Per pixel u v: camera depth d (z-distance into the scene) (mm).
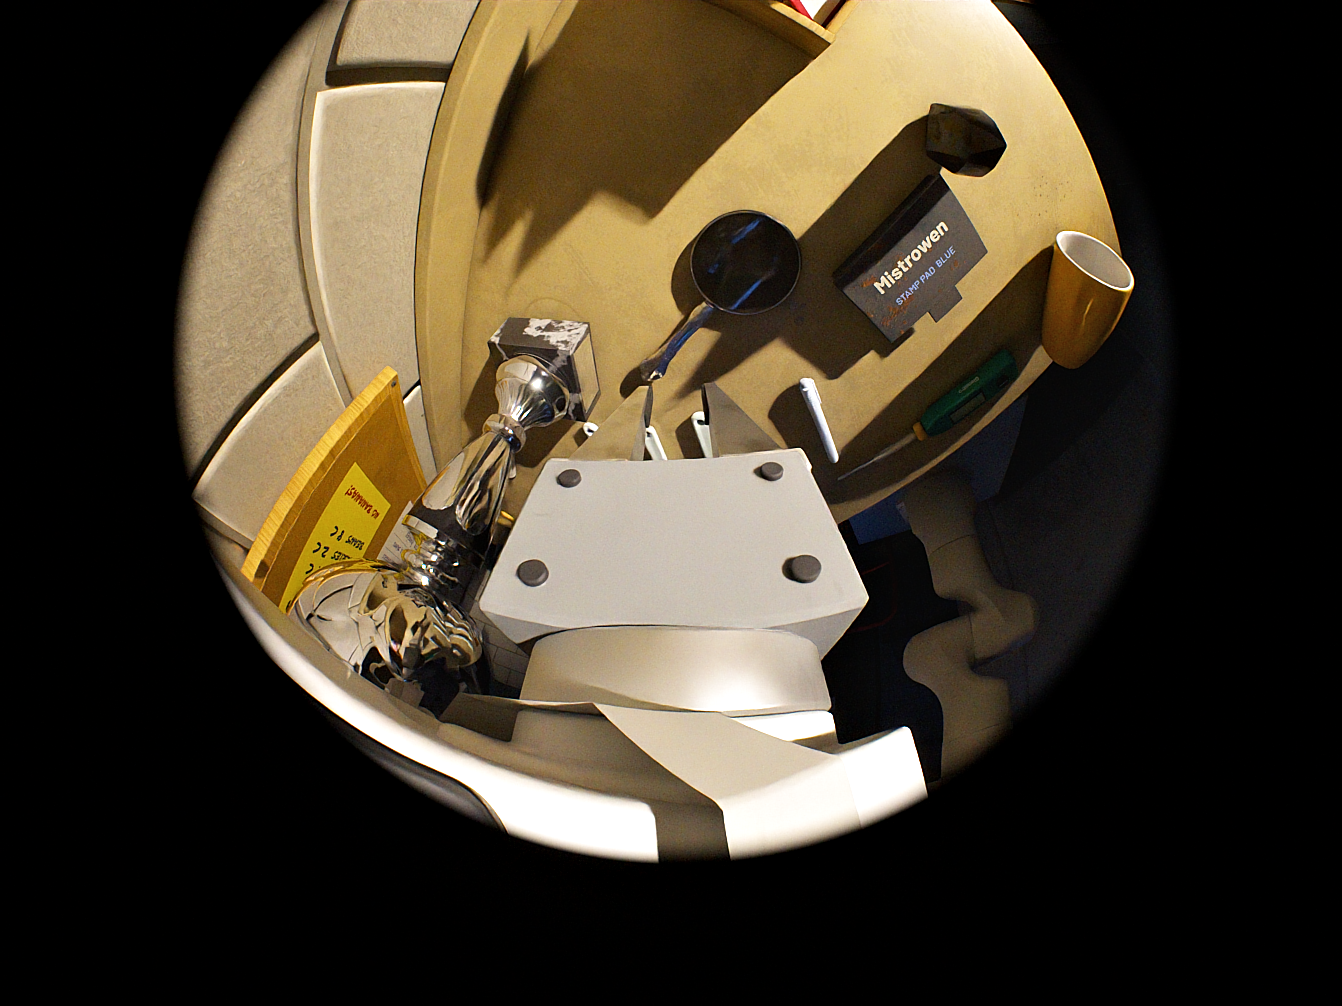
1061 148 99
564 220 226
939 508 442
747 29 130
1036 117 97
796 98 154
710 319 261
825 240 208
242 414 65
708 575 53
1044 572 492
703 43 140
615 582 52
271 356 83
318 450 134
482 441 199
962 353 237
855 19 109
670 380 306
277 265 72
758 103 161
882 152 162
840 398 290
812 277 227
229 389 52
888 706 1519
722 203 206
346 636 52
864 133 158
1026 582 543
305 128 52
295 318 97
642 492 76
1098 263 114
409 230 173
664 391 315
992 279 190
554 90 166
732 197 202
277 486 94
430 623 90
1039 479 715
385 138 105
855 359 262
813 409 288
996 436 409
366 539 207
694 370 294
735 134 176
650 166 196
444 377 306
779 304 244
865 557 2588
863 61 127
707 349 279
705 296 243
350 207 108
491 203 221
